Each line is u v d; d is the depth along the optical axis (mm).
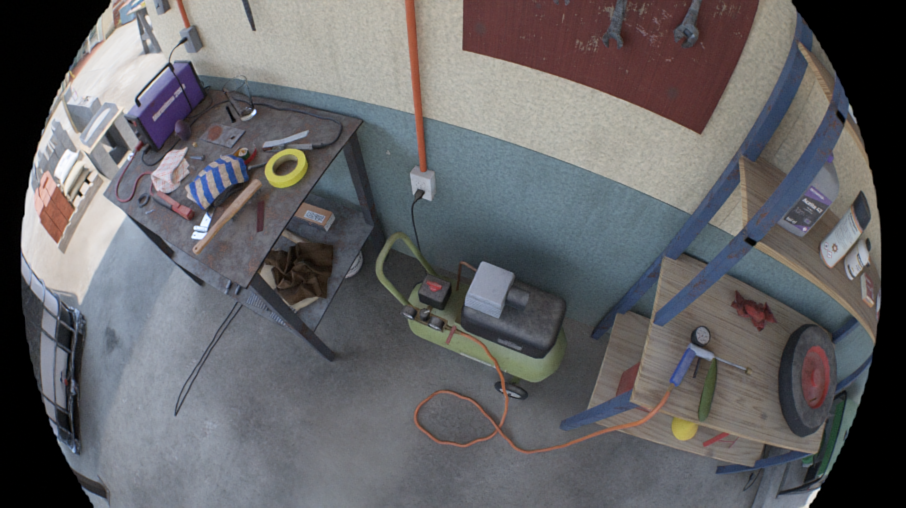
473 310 1243
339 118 1178
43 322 1195
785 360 839
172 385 1601
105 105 2052
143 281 1856
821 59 343
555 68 776
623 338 1396
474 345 1427
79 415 1429
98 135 1931
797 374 788
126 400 1536
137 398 1550
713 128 703
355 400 1614
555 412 1586
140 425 1485
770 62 483
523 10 681
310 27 921
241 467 1453
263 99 1247
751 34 464
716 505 1316
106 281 1854
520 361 1392
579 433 1541
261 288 1025
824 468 811
